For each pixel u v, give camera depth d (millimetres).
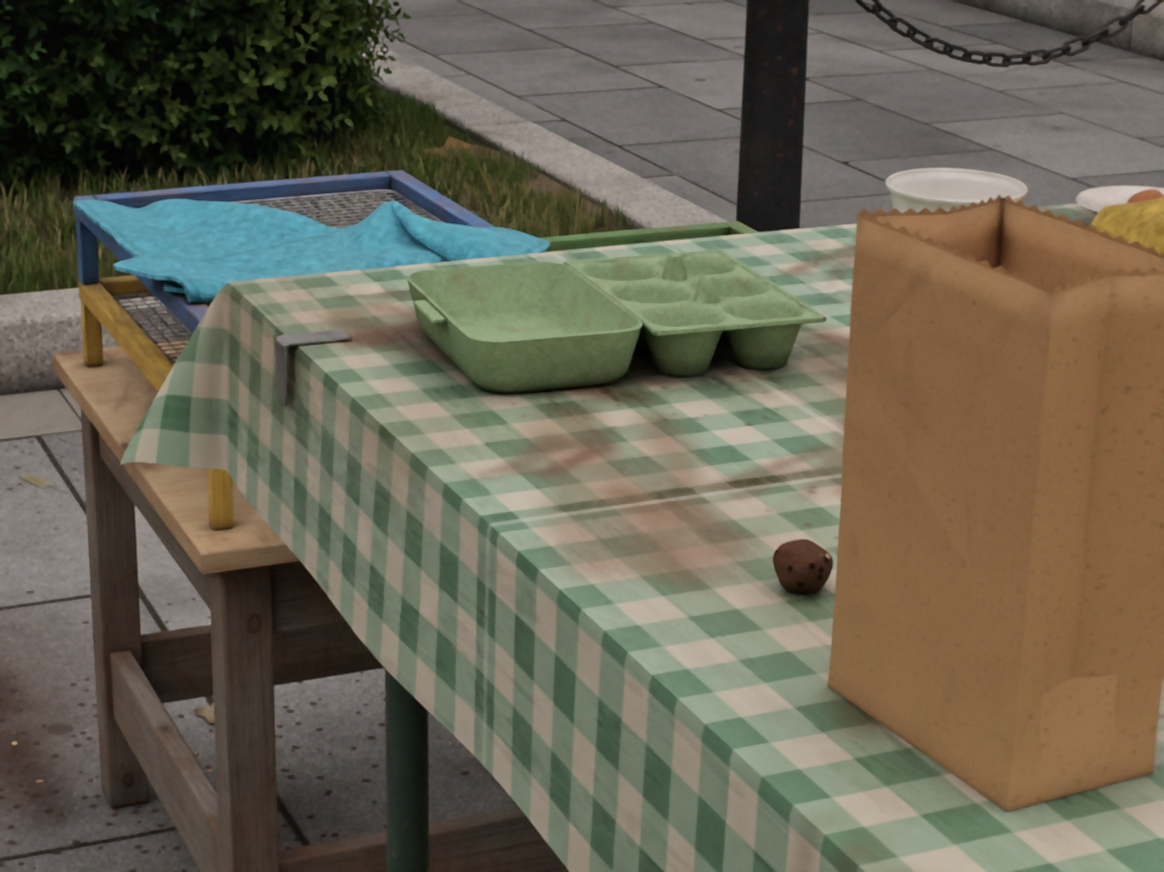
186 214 2095
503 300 1446
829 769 898
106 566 2263
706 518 1144
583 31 6729
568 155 4637
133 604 2286
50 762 2439
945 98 5906
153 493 1900
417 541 1223
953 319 857
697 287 1382
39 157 4333
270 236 2034
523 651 1105
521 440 1246
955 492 871
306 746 2486
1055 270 908
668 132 5446
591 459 1220
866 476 922
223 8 4365
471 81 5983
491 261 1584
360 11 4607
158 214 2119
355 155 4631
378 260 1930
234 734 1854
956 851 840
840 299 1514
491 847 1996
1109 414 846
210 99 4340
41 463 3281
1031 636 850
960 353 856
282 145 4427
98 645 2299
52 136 4314
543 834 1104
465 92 5217
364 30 4524
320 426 1362
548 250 2352
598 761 1032
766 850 892
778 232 1674
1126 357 839
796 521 1143
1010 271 933
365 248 1996
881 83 6077
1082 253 893
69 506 3127
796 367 1376
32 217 4132
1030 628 848
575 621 1042
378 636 1284
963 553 872
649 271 1458
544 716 1088
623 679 1000
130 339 2011
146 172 4360
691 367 1348
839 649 957
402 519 1241
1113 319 833
